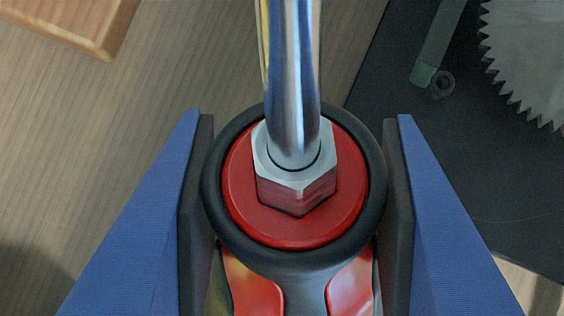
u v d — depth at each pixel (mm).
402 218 135
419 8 462
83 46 448
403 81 460
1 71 475
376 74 460
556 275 450
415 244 135
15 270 466
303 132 120
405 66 460
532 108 420
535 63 422
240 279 164
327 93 470
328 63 471
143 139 470
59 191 469
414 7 463
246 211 139
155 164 146
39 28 451
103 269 121
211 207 141
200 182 145
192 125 159
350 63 471
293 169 130
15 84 475
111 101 473
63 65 475
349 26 473
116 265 122
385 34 462
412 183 142
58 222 468
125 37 475
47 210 469
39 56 475
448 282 119
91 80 474
